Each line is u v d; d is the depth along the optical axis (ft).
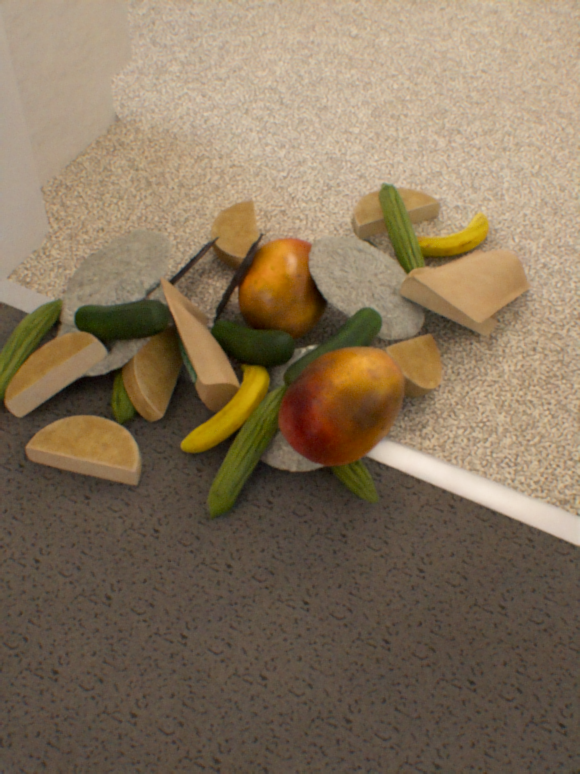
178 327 3.790
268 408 3.630
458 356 4.099
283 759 2.972
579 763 2.979
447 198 4.801
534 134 5.178
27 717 3.042
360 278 4.024
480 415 3.888
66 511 3.550
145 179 4.855
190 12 5.964
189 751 2.982
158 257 4.070
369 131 5.165
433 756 2.986
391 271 4.191
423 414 3.886
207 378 3.672
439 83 5.488
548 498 3.629
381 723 3.052
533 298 4.341
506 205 4.774
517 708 3.092
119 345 3.811
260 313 3.905
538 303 4.321
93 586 3.350
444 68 5.595
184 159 4.970
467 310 3.938
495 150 5.075
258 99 5.345
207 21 5.895
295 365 3.631
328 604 3.323
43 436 3.656
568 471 3.713
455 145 5.097
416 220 4.652
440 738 3.024
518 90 5.458
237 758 2.971
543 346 4.147
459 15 6.005
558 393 3.973
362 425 3.253
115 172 4.888
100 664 3.163
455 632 3.263
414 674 3.161
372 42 5.769
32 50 4.337
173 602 3.316
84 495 3.598
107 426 3.699
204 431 3.646
